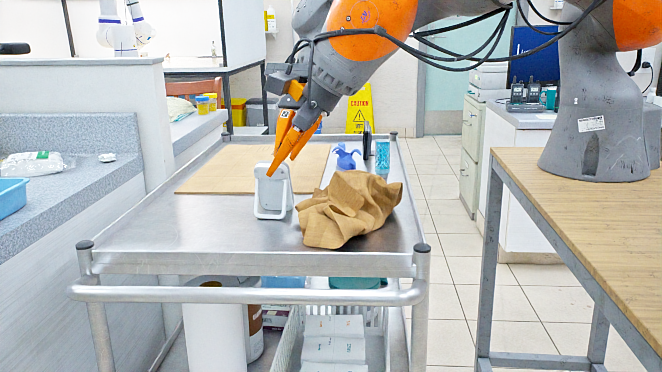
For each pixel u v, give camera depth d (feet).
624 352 6.202
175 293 2.175
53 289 2.866
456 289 7.696
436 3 2.664
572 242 2.775
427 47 17.078
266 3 16.725
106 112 3.886
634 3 3.316
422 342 2.465
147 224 2.911
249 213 3.042
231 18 11.947
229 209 3.116
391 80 17.188
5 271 2.492
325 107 2.721
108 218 3.462
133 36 12.004
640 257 2.583
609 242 2.759
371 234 2.701
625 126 3.704
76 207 3.085
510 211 7.824
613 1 3.326
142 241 2.683
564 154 3.886
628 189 3.586
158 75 3.887
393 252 2.486
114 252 2.440
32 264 2.688
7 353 2.511
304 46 3.252
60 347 2.935
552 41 2.322
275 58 17.241
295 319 3.561
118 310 3.606
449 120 17.762
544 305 7.225
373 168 3.913
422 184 12.637
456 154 15.367
